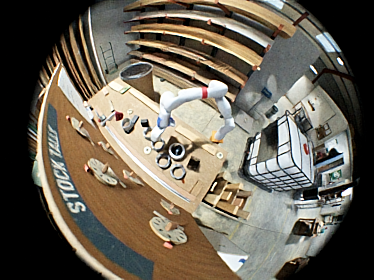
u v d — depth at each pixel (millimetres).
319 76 2094
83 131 254
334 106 1333
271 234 1207
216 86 510
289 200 1712
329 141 1557
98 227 54
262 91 1807
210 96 534
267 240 1123
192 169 776
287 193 1803
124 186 284
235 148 2023
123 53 2300
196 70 2028
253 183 1745
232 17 921
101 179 171
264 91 1775
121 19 1037
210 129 2080
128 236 87
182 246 147
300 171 733
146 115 887
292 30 338
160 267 53
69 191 51
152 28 1367
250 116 2617
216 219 1326
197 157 829
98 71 1446
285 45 817
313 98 2963
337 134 1124
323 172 2256
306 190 1607
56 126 81
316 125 2487
